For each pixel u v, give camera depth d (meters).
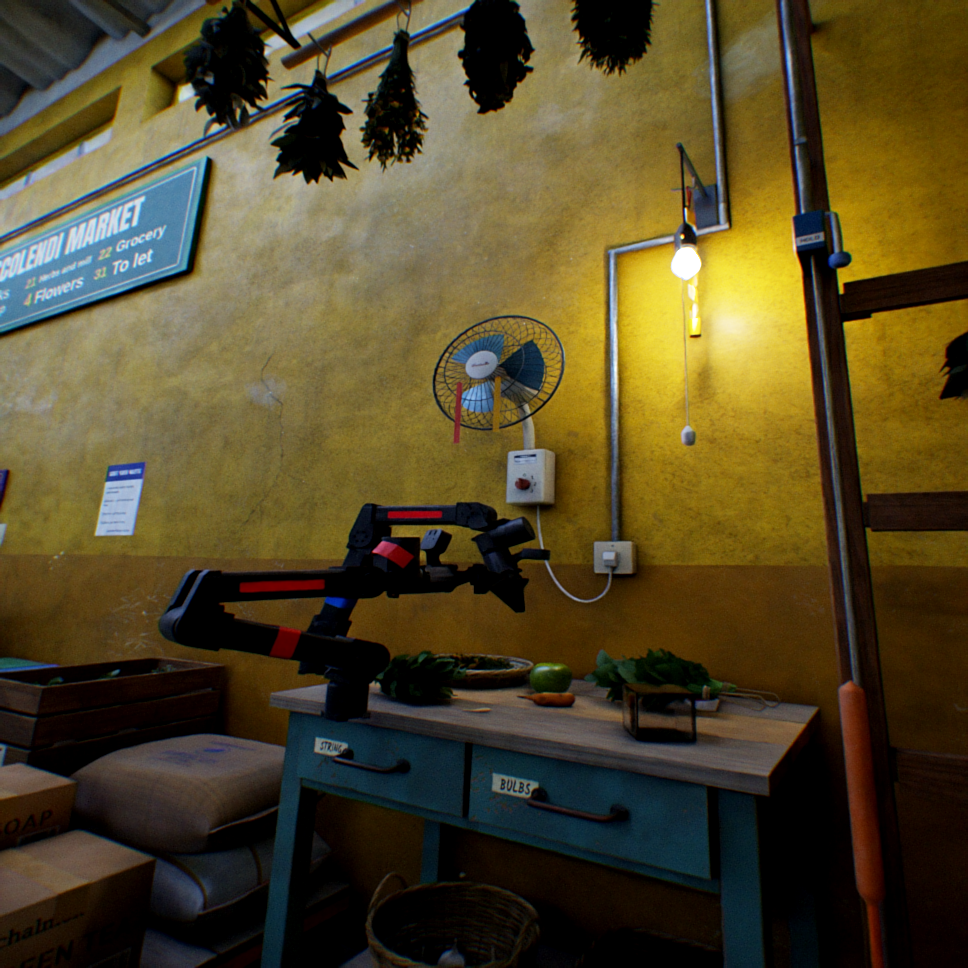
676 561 1.376
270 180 2.514
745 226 1.483
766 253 1.442
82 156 3.482
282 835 1.104
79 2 3.419
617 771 0.839
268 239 2.423
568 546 1.509
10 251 3.581
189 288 2.617
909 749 0.777
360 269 2.119
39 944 0.993
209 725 1.868
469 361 1.448
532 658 1.486
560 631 1.468
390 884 1.526
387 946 1.164
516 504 1.554
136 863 1.132
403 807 1.004
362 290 2.089
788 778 1.009
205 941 1.251
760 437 1.351
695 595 1.340
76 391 2.877
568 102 1.844
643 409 1.499
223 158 2.734
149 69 3.325
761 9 1.601
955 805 1.054
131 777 1.385
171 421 2.449
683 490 1.406
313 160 1.170
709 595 1.326
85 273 3.051
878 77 1.412
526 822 0.882
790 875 1.077
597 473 1.518
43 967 0.995
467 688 1.260
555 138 1.836
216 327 2.453
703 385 1.441
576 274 1.686
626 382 1.538
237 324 2.389
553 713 1.051
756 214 1.476
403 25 2.327
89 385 2.832
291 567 1.944
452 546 1.672
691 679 1.190
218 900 1.257
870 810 0.676
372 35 2.409
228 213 2.608
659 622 1.363
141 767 1.402
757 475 1.336
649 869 0.810
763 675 1.240
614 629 1.407
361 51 2.419
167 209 2.806
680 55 1.689
